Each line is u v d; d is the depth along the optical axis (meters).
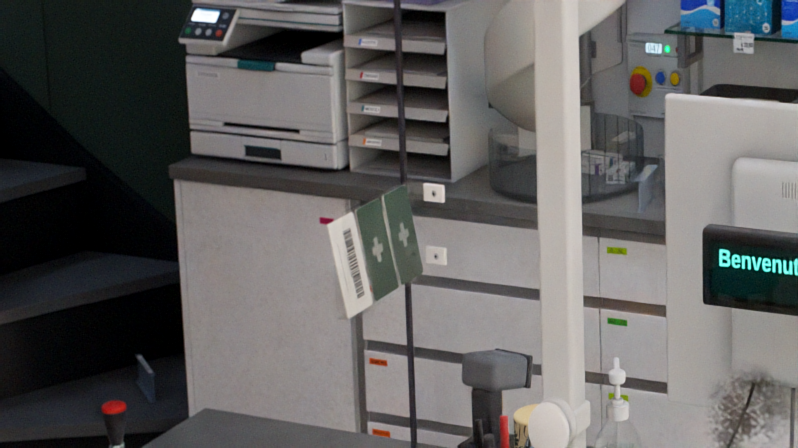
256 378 4.769
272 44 4.807
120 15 5.410
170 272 5.385
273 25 4.665
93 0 5.433
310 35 4.910
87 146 5.545
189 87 4.742
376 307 4.598
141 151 5.479
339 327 4.648
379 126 4.678
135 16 5.392
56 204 5.479
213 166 4.714
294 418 4.752
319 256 4.628
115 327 5.321
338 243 2.178
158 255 5.487
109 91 5.477
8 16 5.553
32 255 5.436
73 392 5.182
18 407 5.084
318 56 4.594
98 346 5.297
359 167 4.671
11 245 5.378
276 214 4.648
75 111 5.535
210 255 4.744
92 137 5.532
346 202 4.569
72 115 5.542
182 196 4.738
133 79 5.439
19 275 5.361
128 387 5.214
